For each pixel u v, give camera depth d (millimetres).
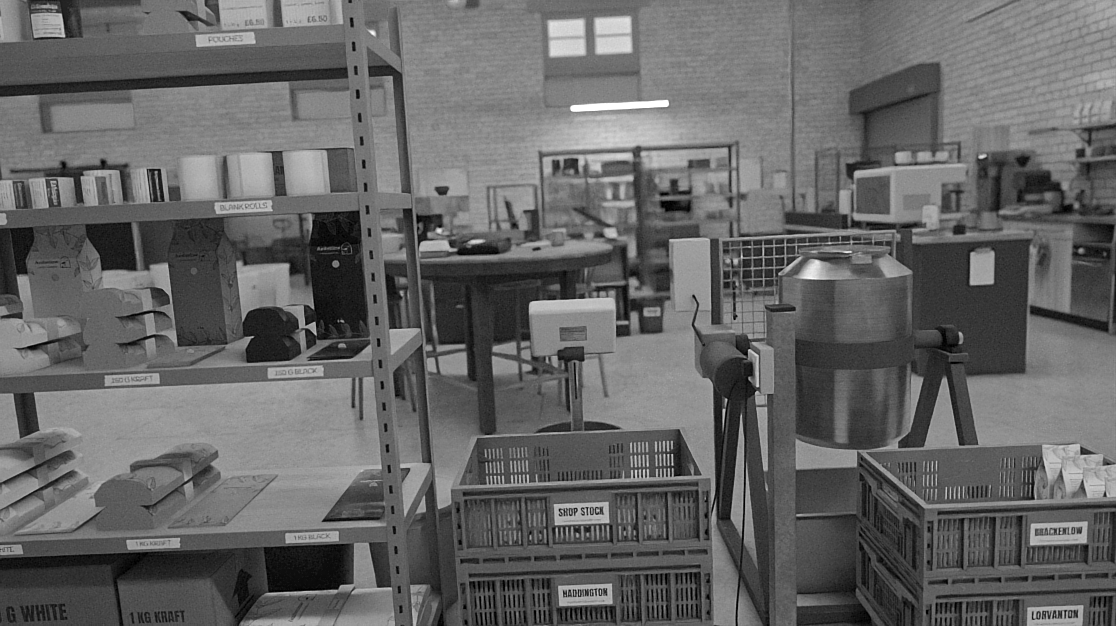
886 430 2265
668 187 12183
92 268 2063
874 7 11582
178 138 12477
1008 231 4973
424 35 12202
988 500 2073
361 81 1628
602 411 4512
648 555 1756
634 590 1777
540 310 2153
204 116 12422
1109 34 6659
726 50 12177
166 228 12665
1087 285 6163
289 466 3802
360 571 2650
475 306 4045
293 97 12481
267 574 2340
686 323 7495
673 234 11861
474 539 1764
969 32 8932
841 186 12452
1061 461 1915
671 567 1759
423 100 12344
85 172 1877
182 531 1796
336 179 1895
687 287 2705
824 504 2684
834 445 2299
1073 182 6797
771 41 12149
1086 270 6166
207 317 2016
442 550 2324
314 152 1725
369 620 1955
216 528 1804
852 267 2232
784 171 12419
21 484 1914
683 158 12421
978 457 2057
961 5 9081
